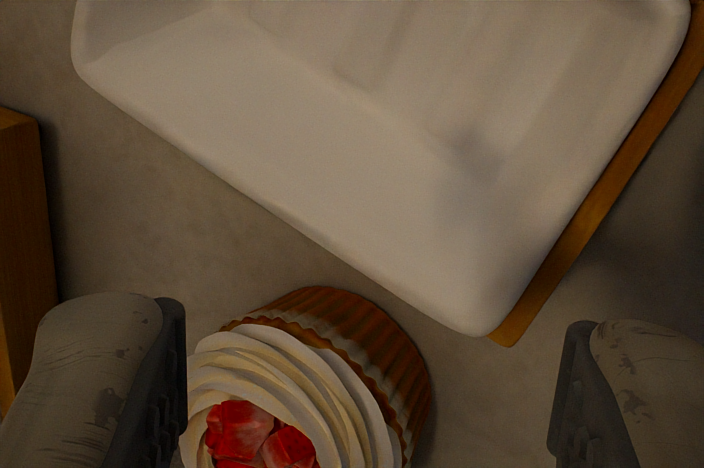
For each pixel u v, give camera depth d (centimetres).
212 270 32.3
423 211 23.3
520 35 21.5
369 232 22.9
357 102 24.2
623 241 25.2
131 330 9.8
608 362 9.9
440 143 23.7
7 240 31.8
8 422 8.9
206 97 23.9
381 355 28.4
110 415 8.9
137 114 23.9
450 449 30.9
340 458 26.6
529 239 20.6
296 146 23.6
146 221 32.8
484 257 22.4
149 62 24.2
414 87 23.4
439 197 23.5
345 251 22.8
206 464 29.2
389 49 23.1
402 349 29.1
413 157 23.8
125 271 34.3
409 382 28.7
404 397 28.1
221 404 27.2
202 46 24.5
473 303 22.2
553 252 21.9
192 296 33.3
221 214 31.1
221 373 27.6
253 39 24.7
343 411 26.7
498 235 22.0
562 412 10.8
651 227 24.7
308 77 24.4
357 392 27.0
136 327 9.9
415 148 23.9
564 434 10.4
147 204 32.4
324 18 23.7
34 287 34.1
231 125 23.7
